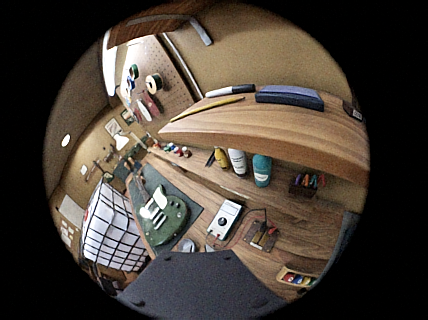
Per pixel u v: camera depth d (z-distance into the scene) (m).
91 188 1.830
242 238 0.309
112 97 1.359
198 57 0.180
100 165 2.079
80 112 0.717
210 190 0.532
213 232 0.342
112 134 2.220
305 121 0.051
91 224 0.439
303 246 0.158
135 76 0.274
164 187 0.676
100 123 1.810
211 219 0.419
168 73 0.250
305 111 0.057
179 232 0.411
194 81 0.252
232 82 0.204
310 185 0.174
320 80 0.054
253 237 0.284
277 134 0.057
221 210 0.396
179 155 0.616
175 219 0.430
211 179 0.409
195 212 0.467
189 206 0.504
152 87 0.292
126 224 0.791
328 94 0.053
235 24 0.058
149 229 0.435
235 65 0.160
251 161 0.382
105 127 1.976
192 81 0.264
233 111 0.108
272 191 0.269
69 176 1.037
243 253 0.264
